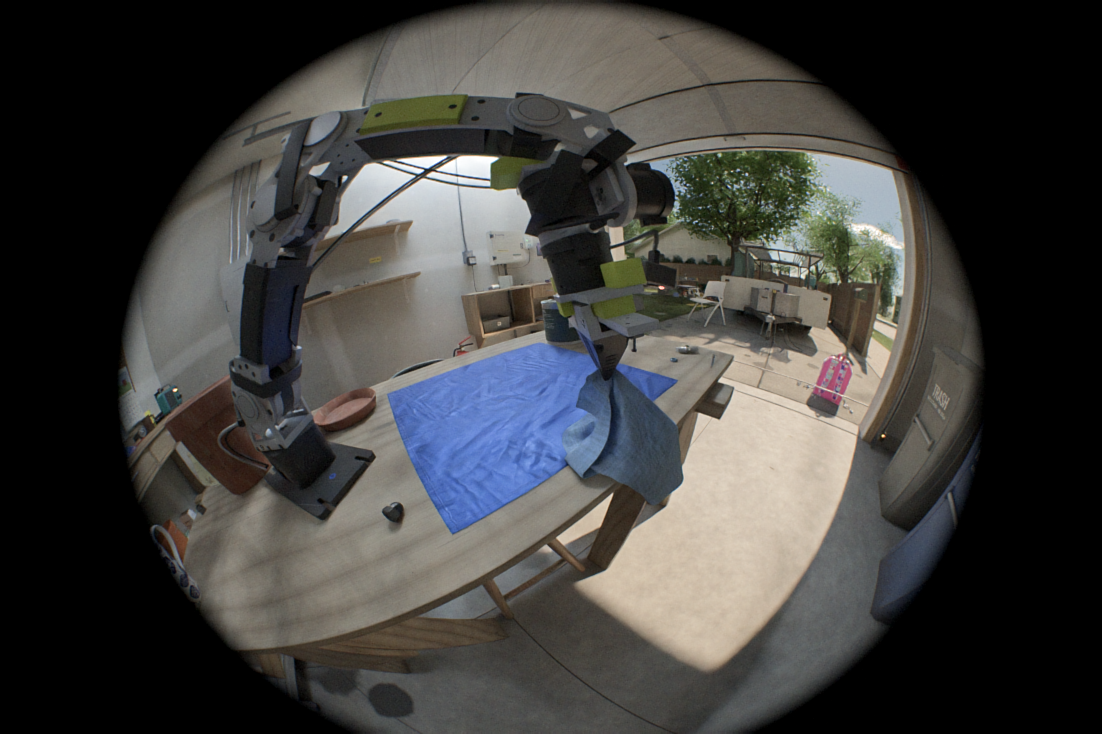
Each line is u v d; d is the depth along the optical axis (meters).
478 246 1.763
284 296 0.136
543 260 2.208
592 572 0.652
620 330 0.139
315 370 1.278
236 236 0.449
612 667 0.309
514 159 0.129
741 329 3.350
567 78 0.482
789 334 3.089
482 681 0.264
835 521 0.479
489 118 0.092
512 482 0.231
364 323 1.436
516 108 0.085
